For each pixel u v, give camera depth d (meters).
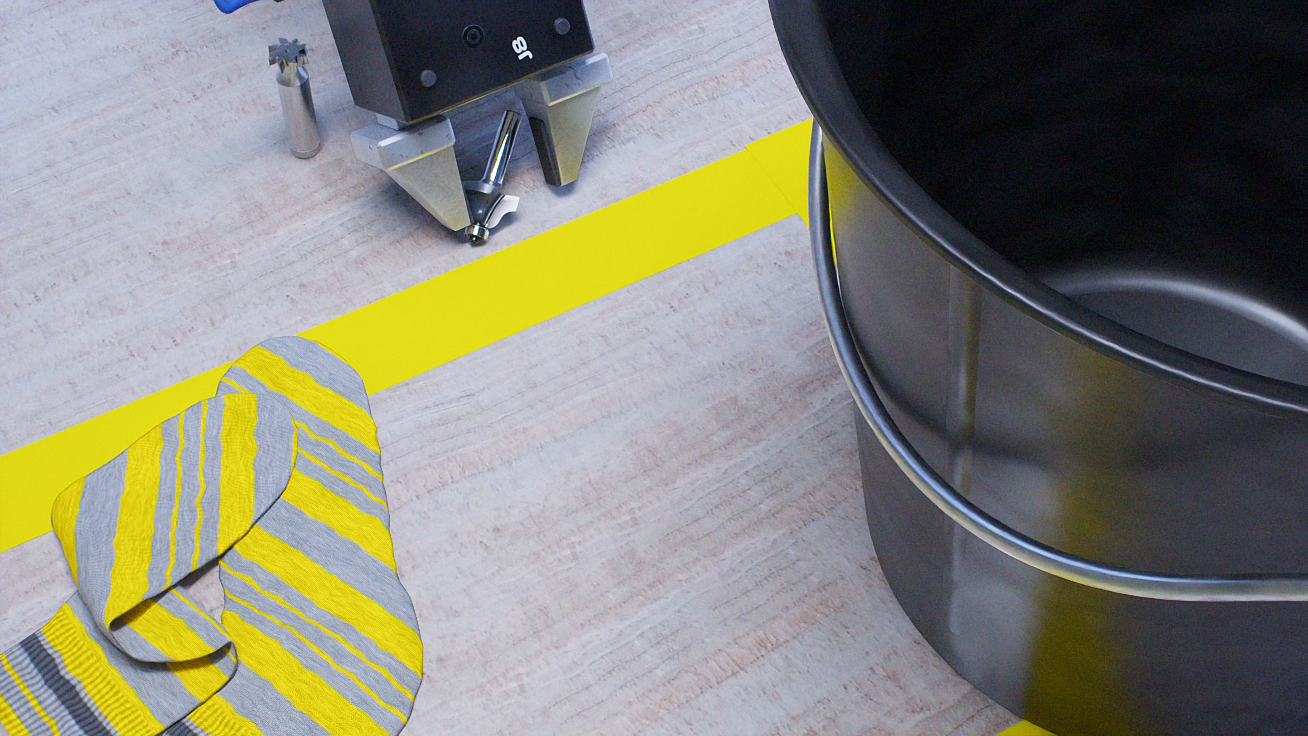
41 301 0.801
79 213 0.828
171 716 0.693
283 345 0.787
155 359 0.785
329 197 0.834
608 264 0.815
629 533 0.741
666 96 0.870
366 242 0.820
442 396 0.776
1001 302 0.495
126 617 0.711
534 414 0.772
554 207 0.832
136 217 0.827
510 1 0.772
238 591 0.723
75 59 0.879
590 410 0.773
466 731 0.694
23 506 0.745
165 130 0.855
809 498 0.751
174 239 0.820
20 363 0.783
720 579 0.730
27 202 0.831
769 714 0.699
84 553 0.718
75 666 0.704
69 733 0.690
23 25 0.891
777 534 0.741
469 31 0.766
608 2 0.903
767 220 0.829
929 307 0.531
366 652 0.707
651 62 0.881
